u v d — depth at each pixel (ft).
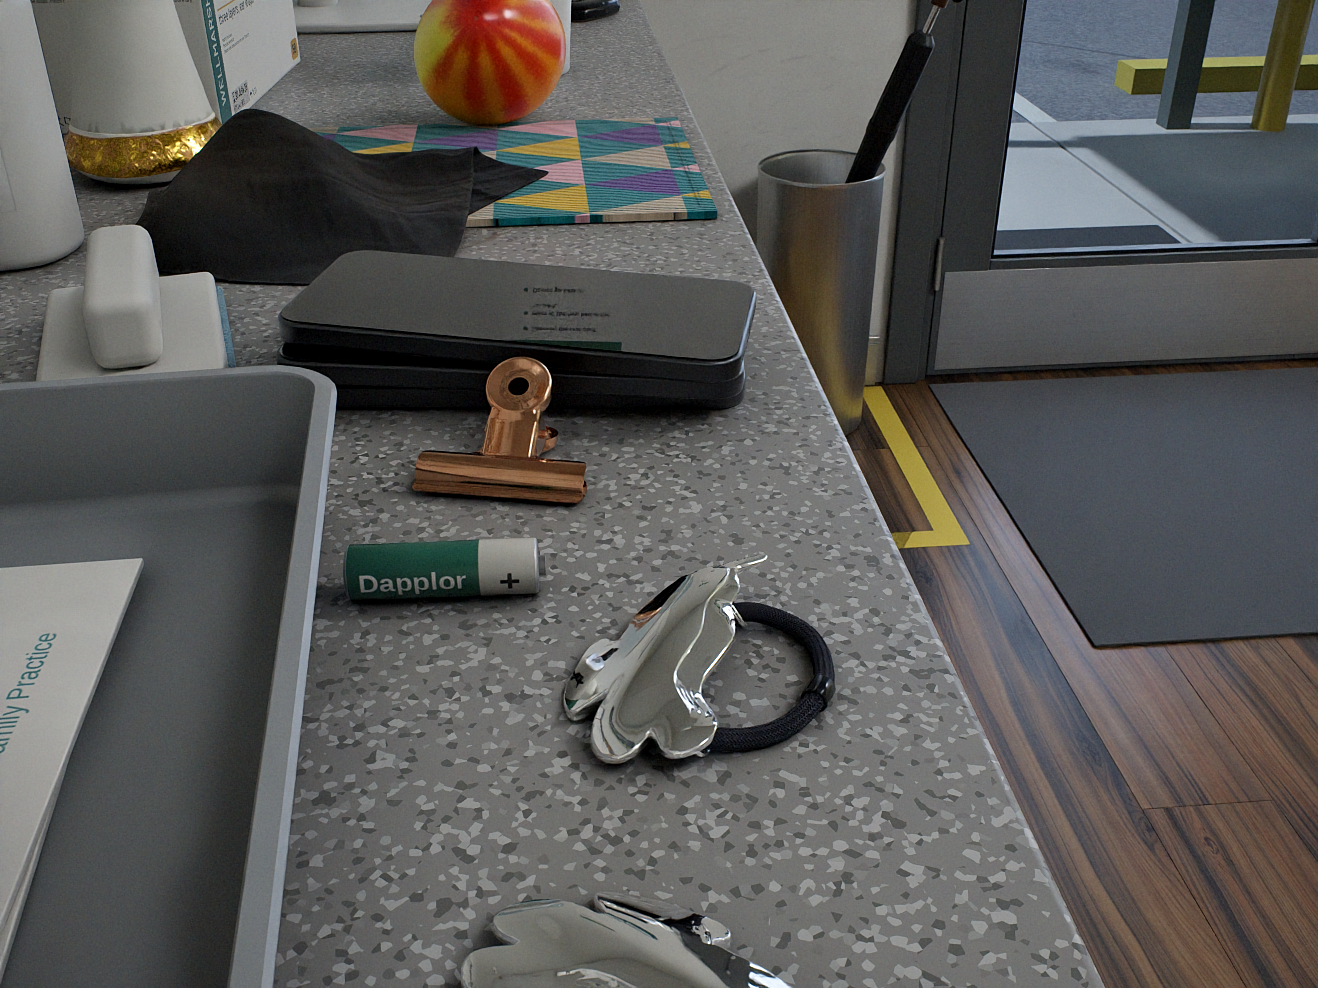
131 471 1.206
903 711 0.974
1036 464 7.403
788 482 1.274
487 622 1.075
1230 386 8.272
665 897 0.819
